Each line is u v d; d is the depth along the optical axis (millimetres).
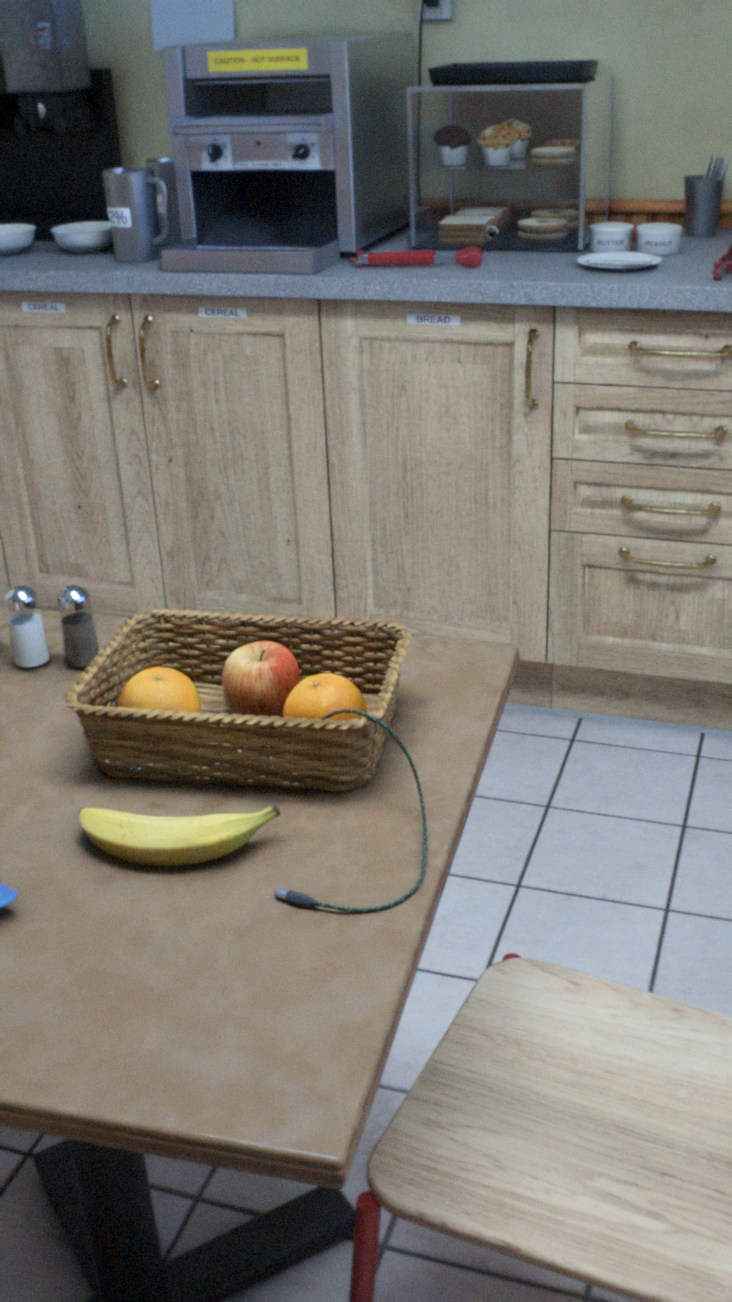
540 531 2481
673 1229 1049
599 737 2630
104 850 1057
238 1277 1504
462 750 1187
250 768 1134
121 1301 1422
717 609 2438
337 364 2461
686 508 2372
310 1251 1551
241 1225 1566
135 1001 903
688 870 2223
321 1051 853
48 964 941
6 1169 1699
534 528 2482
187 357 2557
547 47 2634
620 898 2163
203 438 2624
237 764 1132
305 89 2777
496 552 2534
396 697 1247
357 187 2456
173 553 2769
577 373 2324
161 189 2496
